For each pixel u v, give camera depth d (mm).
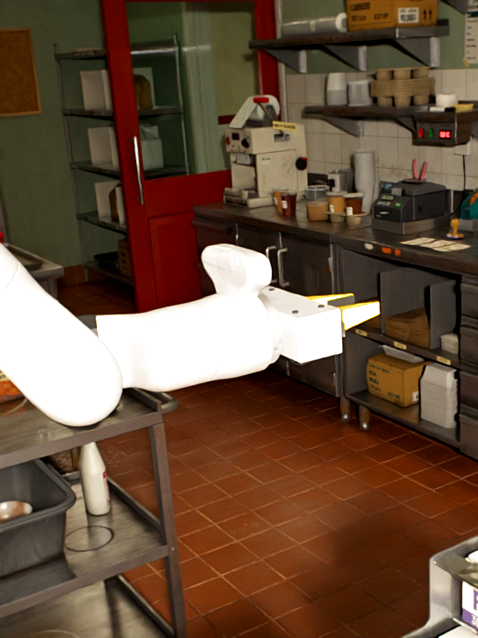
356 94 4114
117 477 3677
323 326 759
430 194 3649
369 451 3786
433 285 3375
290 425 4100
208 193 4883
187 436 4043
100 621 2381
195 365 728
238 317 745
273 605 2753
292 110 4937
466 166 3946
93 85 6303
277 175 4499
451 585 934
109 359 673
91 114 6166
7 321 632
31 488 2274
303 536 3141
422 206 3632
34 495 2262
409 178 4273
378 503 3343
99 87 6331
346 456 3750
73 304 6451
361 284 3831
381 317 3665
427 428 3546
